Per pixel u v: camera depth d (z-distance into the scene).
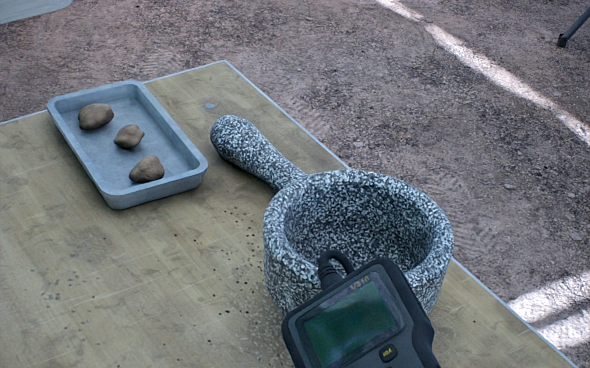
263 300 0.724
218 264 0.751
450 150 2.325
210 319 0.703
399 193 0.693
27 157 0.841
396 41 2.737
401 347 0.534
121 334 0.684
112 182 0.820
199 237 0.775
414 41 2.746
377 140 2.333
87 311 0.699
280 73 2.545
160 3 2.810
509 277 1.976
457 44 2.753
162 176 0.817
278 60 2.598
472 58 2.695
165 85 0.951
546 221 2.134
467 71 2.635
